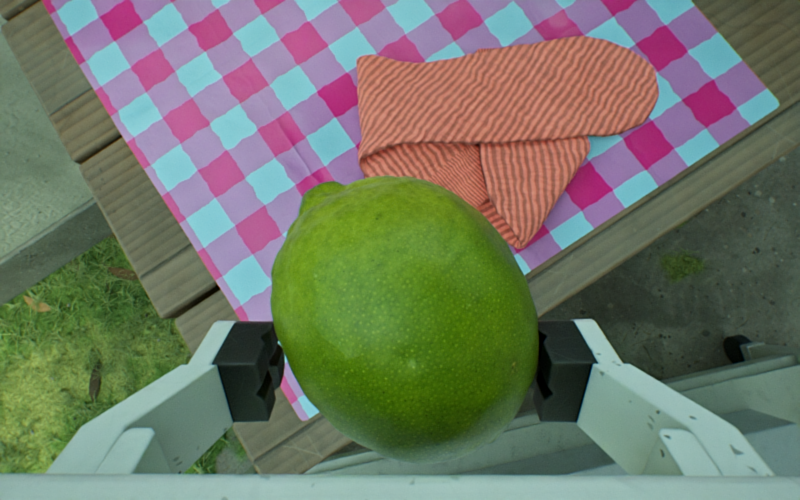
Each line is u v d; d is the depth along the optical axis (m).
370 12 0.326
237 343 0.096
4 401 1.100
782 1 0.305
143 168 0.324
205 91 0.327
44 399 1.093
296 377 0.088
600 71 0.299
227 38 0.332
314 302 0.078
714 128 0.296
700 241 1.022
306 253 0.082
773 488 0.056
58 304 1.116
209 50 0.331
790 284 0.995
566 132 0.289
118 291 1.114
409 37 0.321
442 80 0.303
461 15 0.320
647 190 0.294
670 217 0.292
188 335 0.306
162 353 1.085
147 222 0.319
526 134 0.290
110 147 0.329
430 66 0.310
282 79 0.324
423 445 0.081
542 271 0.294
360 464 0.807
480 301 0.078
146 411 0.078
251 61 0.327
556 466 0.720
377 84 0.300
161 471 0.075
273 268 0.094
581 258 0.293
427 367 0.074
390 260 0.076
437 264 0.077
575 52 0.298
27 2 0.353
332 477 0.059
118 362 1.090
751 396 0.770
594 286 1.027
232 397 0.095
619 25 0.310
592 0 0.314
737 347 0.940
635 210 0.294
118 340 1.091
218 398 0.092
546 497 0.055
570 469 0.697
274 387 0.106
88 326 1.108
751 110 0.296
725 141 0.294
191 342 0.306
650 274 1.021
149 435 0.073
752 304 0.995
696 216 1.030
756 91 0.297
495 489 0.056
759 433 0.670
